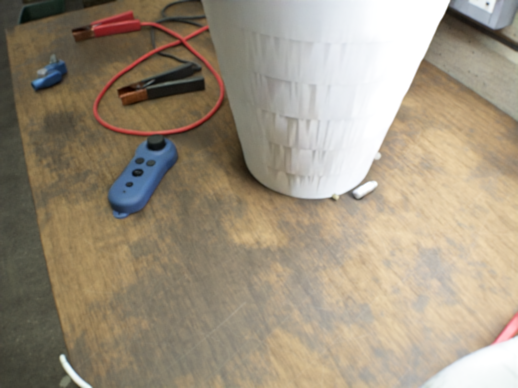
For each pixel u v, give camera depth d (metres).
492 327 0.440
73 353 0.421
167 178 0.600
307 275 0.490
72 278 0.485
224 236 0.529
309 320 0.450
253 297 0.470
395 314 0.454
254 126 0.503
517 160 0.630
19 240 1.671
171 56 0.836
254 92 0.457
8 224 1.729
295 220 0.547
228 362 0.418
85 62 0.836
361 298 0.468
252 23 0.385
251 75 0.440
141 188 0.557
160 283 0.482
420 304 0.462
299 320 0.450
